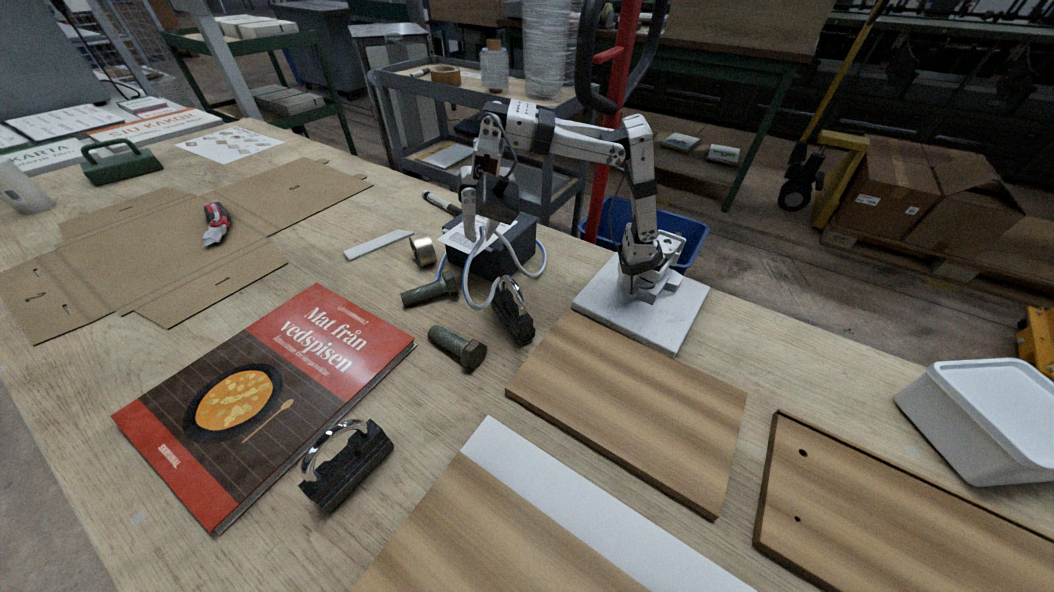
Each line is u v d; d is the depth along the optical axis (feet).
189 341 1.608
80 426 1.319
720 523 1.126
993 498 1.188
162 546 1.061
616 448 1.239
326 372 1.436
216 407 1.321
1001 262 5.814
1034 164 8.545
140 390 1.429
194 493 1.113
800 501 1.127
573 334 1.603
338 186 2.643
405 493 1.174
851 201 6.286
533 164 5.155
